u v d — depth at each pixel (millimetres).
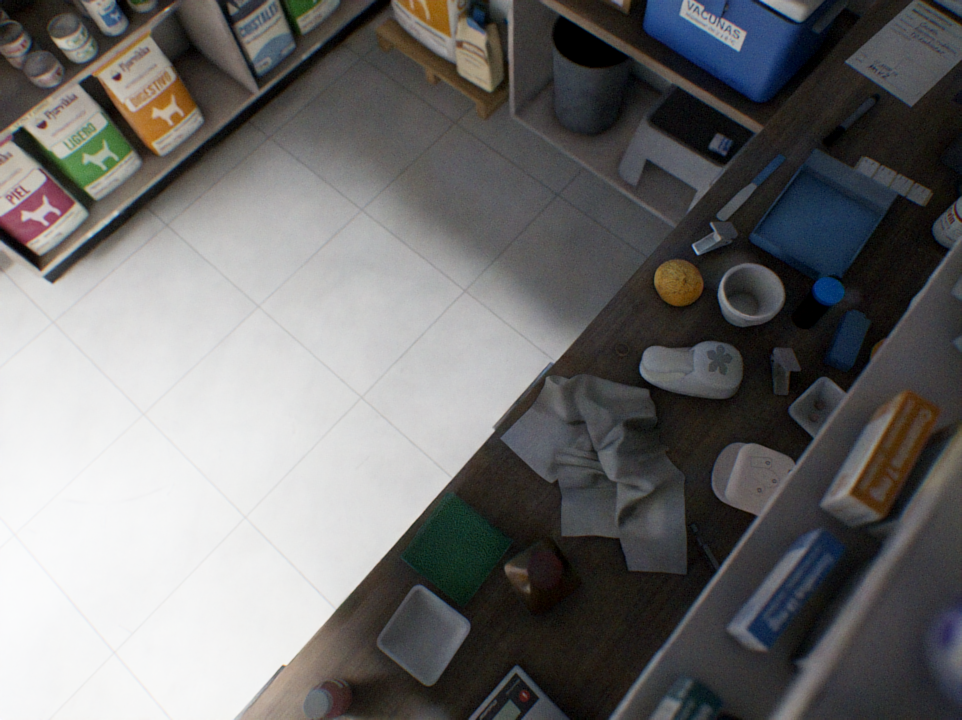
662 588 912
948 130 1161
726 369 968
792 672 527
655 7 1551
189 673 1730
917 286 1059
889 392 605
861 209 1097
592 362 1031
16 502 1902
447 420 1946
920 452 576
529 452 983
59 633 1775
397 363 2014
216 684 1719
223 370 2024
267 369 2021
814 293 961
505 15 2150
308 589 1793
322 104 2370
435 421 1947
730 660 532
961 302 633
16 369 2048
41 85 1749
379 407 1967
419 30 2297
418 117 2336
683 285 1034
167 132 2116
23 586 1820
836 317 1044
